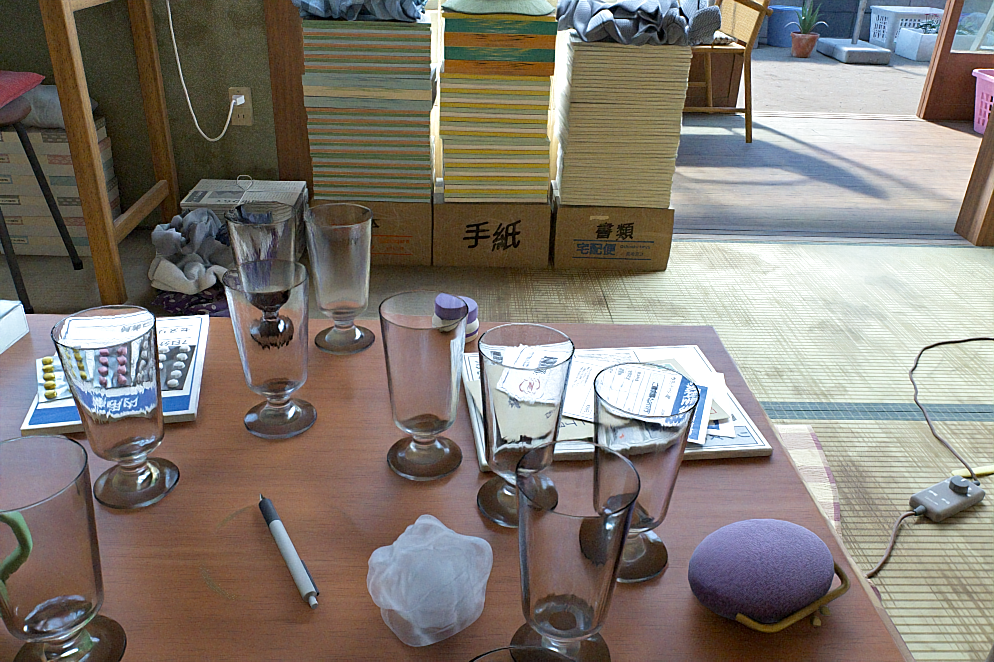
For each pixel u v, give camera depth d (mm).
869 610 599
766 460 758
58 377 822
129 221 1904
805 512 694
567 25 1939
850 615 594
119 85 2105
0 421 768
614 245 2092
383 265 2098
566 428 771
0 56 2063
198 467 718
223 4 2024
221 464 723
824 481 1328
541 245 2088
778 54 5495
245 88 2103
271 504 662
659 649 560
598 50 1880
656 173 2011
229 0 2021
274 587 597
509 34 1865
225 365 874
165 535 641
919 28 5820
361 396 830
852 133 3566
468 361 883
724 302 1975
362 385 848
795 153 3232
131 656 539
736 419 801
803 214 2577
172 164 2140
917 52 5437
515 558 633
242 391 830
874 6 6034
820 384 1646
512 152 1994
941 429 1517
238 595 589
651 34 1792
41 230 2046
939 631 1085
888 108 4063
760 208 2614
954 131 3671
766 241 2352
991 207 2328
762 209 2606
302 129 2161
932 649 1058
